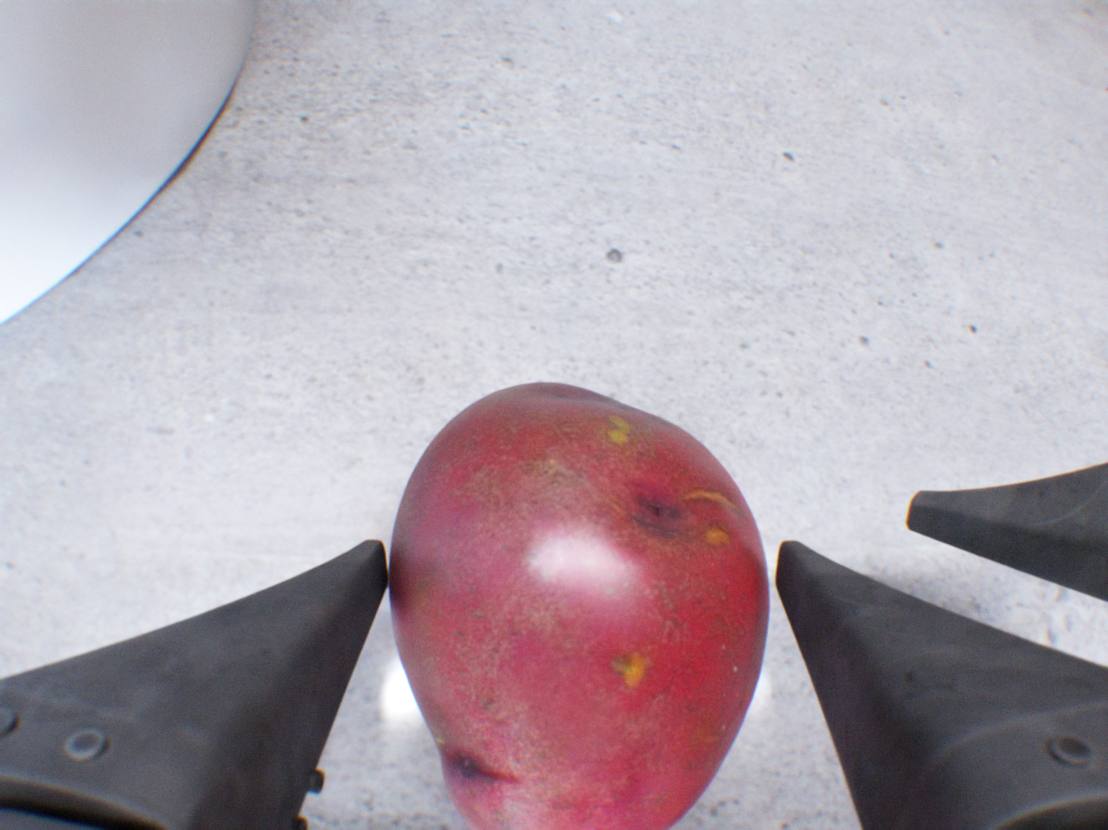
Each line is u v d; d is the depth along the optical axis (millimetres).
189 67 177
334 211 204
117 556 155
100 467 163
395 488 175
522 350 196
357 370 185
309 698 88
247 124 212
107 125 156
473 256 205
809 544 187
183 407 173
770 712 168
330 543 167
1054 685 66
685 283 214
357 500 172
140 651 79
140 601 152
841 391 209
